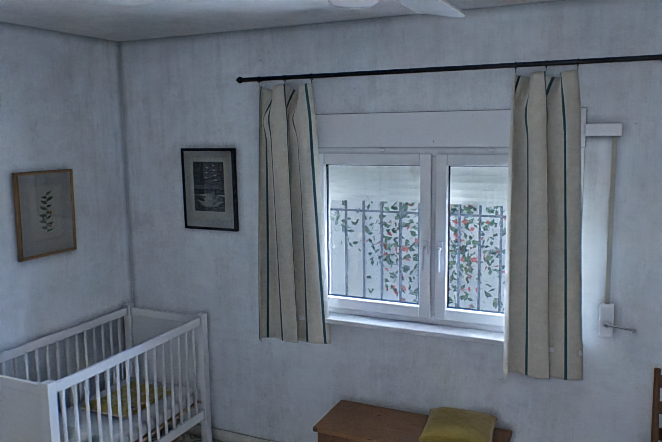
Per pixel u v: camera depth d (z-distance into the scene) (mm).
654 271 2968
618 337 3072
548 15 3021
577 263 2997
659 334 2993
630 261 3006
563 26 2999
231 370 4093
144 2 1255
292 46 3614
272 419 4005
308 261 3585
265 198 3733
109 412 3313
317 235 3560
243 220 3906
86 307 3990
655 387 2952
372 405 3653
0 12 3091
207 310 4114
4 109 3398
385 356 3614
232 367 4087
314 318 3625
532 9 3048
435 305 3435
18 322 3537
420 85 3328
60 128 3744
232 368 4088
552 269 3069
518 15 3078
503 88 3151
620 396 3103
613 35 2915
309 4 2996
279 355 3921
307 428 3902
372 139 3467
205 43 3860
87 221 3967
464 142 3256
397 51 3357
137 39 4037
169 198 4129
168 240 4177
